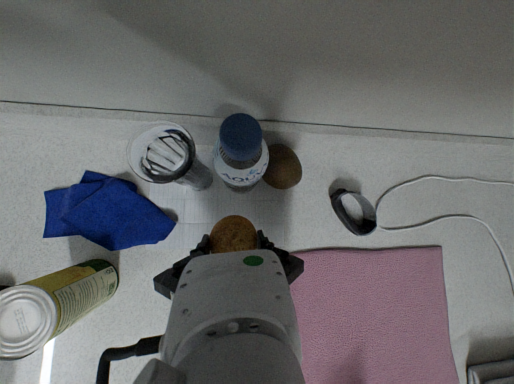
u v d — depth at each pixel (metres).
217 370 0.071
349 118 0.263
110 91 0.206
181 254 0.305
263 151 0.166
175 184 0.316
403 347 0.335
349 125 0.285
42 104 0.234
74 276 0.227
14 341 0.184
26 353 0.184
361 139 0.298
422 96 0.210
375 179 0.370
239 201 0.328
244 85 0.194
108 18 0.126
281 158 0.262
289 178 0.273
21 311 0.188
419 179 0.377
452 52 0.151
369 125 0.285
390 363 0.329
